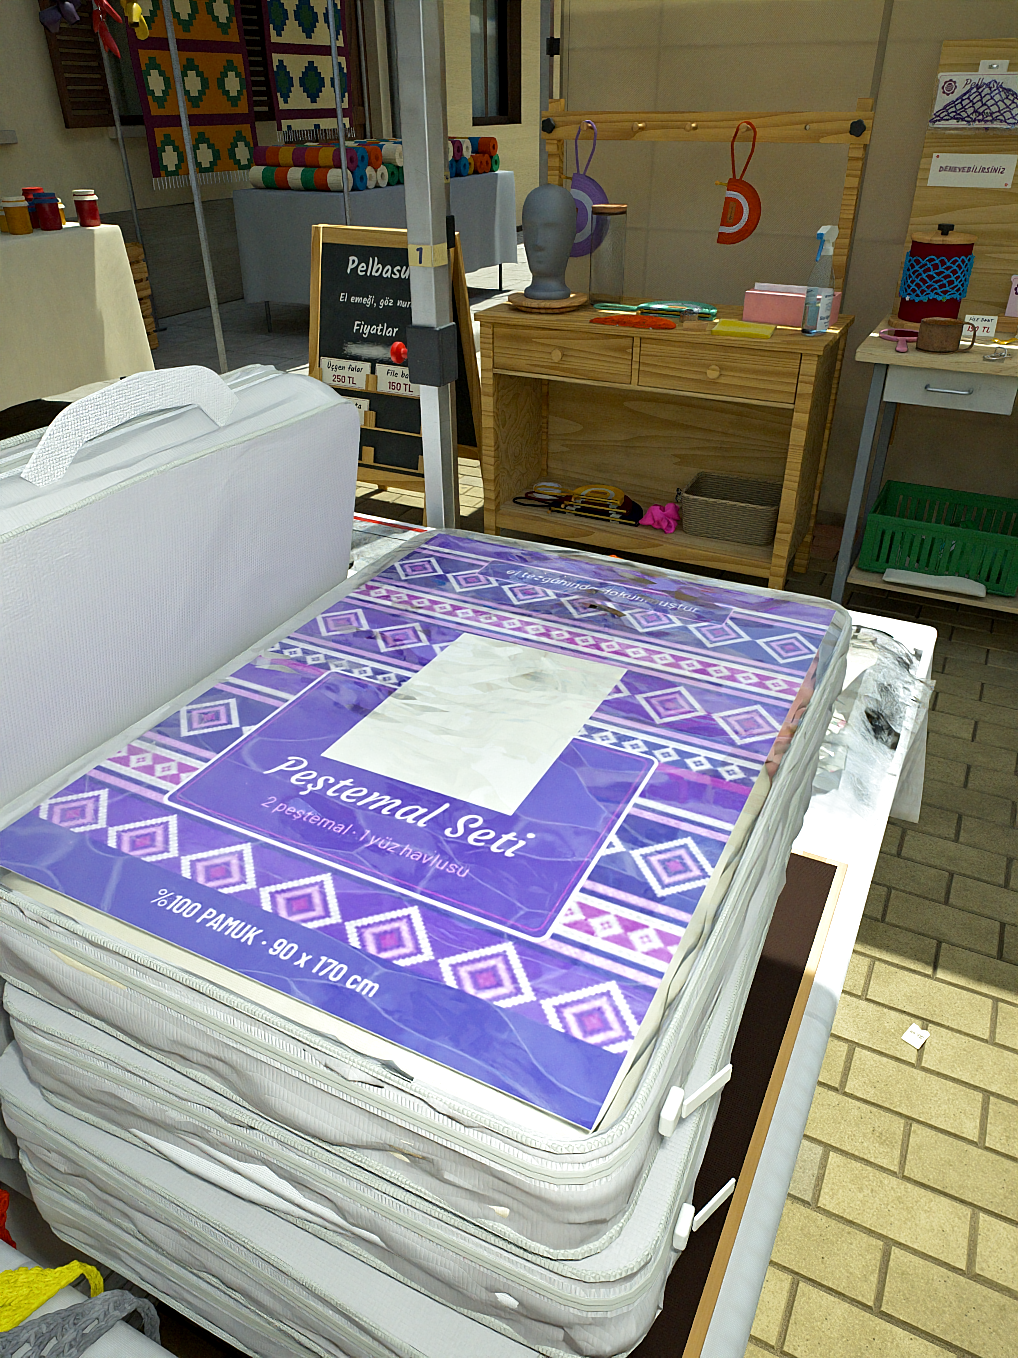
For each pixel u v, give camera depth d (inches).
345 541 24.34
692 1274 20.77
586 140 115.38
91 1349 19.77
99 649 17.68
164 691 20.03
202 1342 46.49
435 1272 14.20
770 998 27.10
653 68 108.63
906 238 101.84
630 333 100.65
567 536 116.55
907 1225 51.17
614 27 108.42
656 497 124.16
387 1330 14.93
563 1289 13.25
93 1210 19.45
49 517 15.40
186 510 18.27
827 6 98.74
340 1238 15.64
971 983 65.02
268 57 234.99
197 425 19.08
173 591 18.91
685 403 117.96
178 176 233.33
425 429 55.88
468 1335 14.82
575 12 109.44
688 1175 14.93
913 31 96.55
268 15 231.59
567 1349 14.23
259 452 19.60
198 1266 17.69
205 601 19.99
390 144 212.37
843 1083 58.73
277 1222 16.33
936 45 96.24
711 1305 20.26
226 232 249.35
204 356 202.96
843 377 114.90
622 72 110.21
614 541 113.93
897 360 89.83
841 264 102.58
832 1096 57.77
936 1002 63.69
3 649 15.61
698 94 107.82
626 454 124.69
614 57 109.85
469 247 243.22
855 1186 53.00
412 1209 14.03
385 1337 14.90
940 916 70.33
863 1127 56.04
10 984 17.14
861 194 105.20
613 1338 13.53
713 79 106.47
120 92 222.02
